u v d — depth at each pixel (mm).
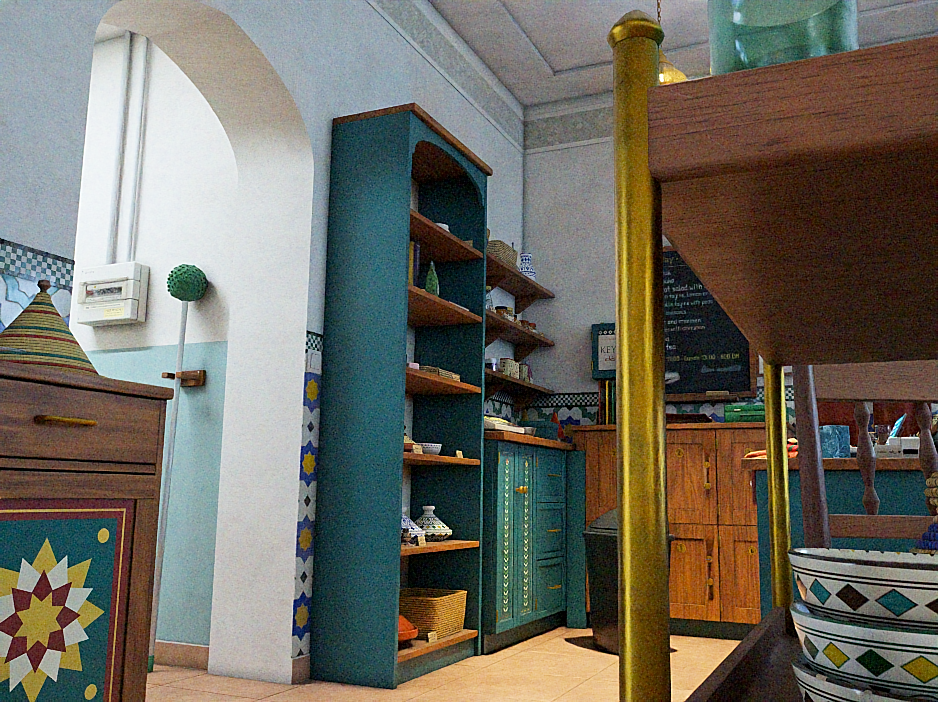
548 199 5084
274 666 2937
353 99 3465
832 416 4204
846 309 660
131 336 3515
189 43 2949
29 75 2105
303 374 3068
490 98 4766
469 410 3641
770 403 937
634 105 404
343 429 3083
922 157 366
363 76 3545
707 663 3396
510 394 4810
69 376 1666
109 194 3694
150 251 3542
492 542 3552
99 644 1715
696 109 394
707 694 494
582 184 5008
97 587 1718
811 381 1408
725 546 3999
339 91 3373
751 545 3958
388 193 3154
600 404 4476
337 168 3269
